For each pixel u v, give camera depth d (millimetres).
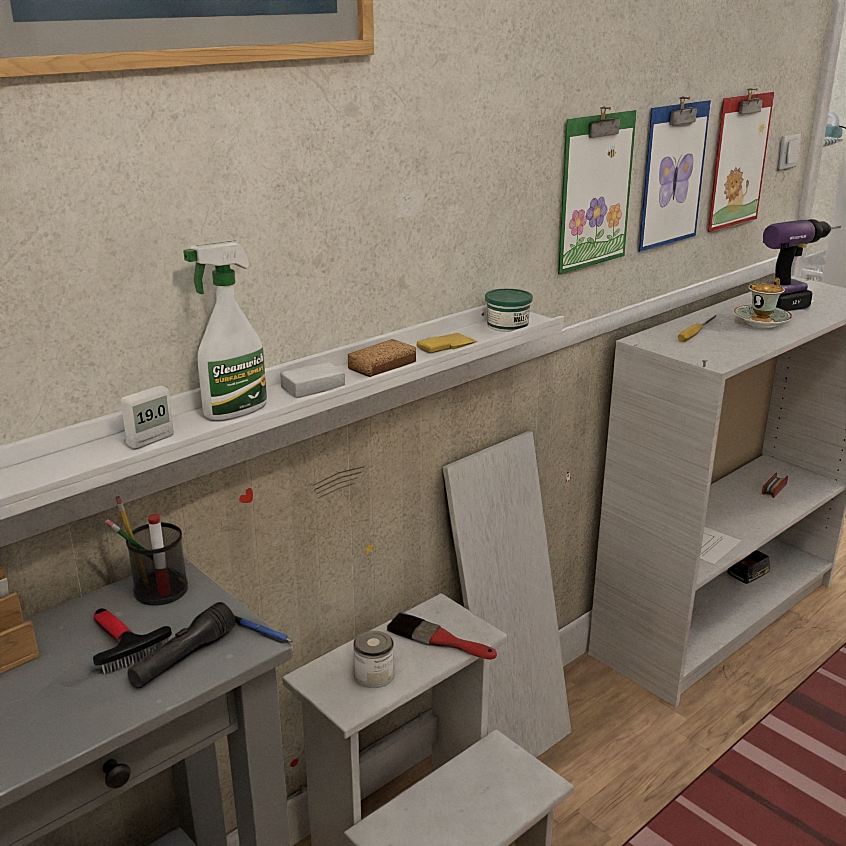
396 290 1742
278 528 1730
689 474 2166
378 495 1879
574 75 1879
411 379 1667
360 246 1654
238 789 1463
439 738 2080
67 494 1293
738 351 2151
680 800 2122
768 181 2499
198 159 1399
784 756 2242
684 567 2254
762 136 2392
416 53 1604
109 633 1367
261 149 1464
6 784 1124
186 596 1468
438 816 1775
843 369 2648
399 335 1765
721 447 2729
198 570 1533
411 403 1860
